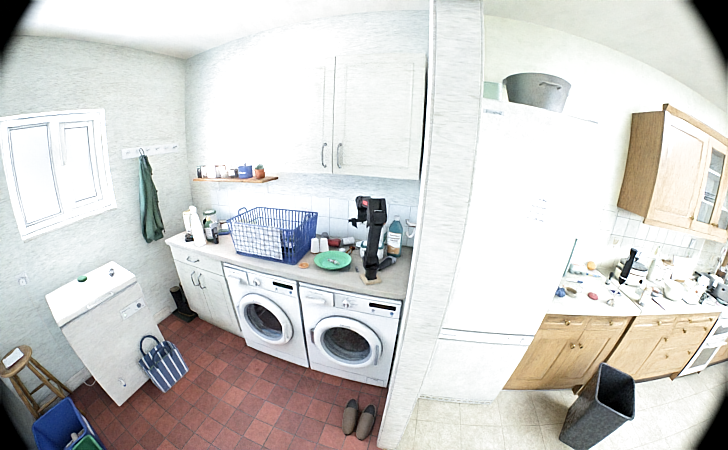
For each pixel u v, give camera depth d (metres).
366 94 1.141
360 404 1.342
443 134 0.480
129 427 0.788
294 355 1.579
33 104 0.514
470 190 0.510
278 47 1.435
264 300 1.403
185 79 1.708
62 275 0.879
